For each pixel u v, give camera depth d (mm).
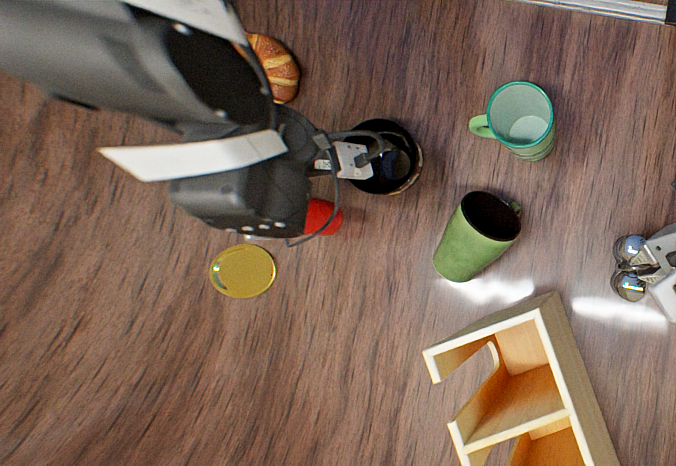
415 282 665
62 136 671
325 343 662
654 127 676
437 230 668
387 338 662
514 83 566
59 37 277
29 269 665
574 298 666
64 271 664
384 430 657
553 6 677
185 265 665
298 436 657
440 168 672
